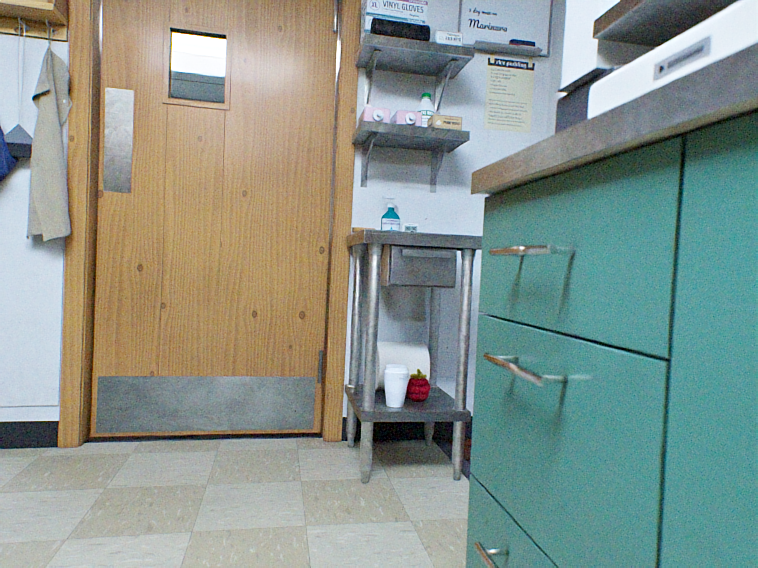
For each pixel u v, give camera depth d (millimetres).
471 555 898
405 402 1904
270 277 2190
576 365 611
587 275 596
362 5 2099
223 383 2171
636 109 492
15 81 1920
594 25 956
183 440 2122
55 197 1867
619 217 546
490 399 844
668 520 465
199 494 1649
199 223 2129
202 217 2130
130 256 2086
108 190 2061
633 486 510
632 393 516
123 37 2051
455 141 2039
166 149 2095
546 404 673
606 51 982
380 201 2192
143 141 2078
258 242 2175
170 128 2095
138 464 1865
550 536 653
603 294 566
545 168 652
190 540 1382
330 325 2162
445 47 1961
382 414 1766
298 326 2220
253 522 1488
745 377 396
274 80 2162
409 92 2197
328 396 2171
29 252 1949
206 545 1361
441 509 1622
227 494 1657
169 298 2119
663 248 483
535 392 702
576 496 602
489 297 864
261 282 2184
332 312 2160
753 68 374
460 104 2240
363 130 1923
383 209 2196
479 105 2256
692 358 445
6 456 1895
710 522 423
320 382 2234
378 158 2183
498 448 808
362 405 1785
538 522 683
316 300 2230
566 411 628
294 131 2185
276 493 1678
